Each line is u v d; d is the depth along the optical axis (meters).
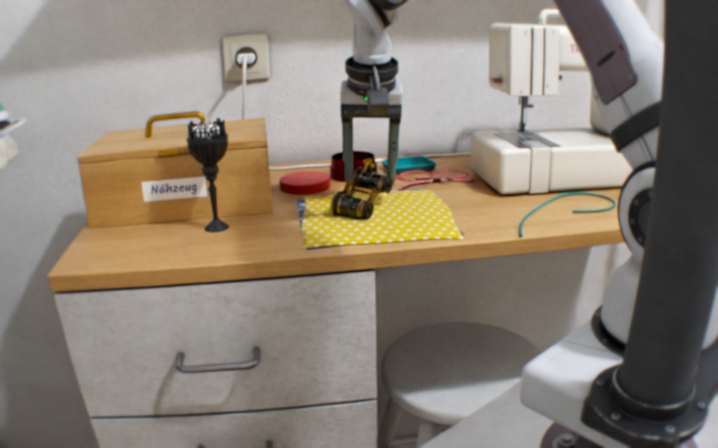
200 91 1.035
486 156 0.908
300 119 1.080
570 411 0.383
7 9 0.919
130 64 0.998
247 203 0.823
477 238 0.724
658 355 0.313
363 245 0.715
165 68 1.011
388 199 0.872
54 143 1.021
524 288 1.275
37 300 1.120
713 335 0.391
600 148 0.865
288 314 0.709
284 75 1.048
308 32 1.028
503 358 0.998
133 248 0.723
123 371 0.705
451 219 0.785
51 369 1.178
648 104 0.379
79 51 0.973
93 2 0.947
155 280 0.668
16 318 1.126
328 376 0.748
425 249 0.704
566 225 0.756
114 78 1.001
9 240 1.068
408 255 0.703
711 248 0.284
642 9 1.095
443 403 0.886
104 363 0.697
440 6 1.044
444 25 1.057
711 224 0.279
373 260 0.699
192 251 0.711
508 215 0.798
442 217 0.793
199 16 0.989
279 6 1.004
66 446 1.254
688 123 0.270
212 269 0.673
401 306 1.243
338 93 1.073
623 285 0.409
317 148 1.103
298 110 1.073
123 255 0.702
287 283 0.695
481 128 1.135
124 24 0.971
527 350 1.013
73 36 0.962
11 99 0.978
